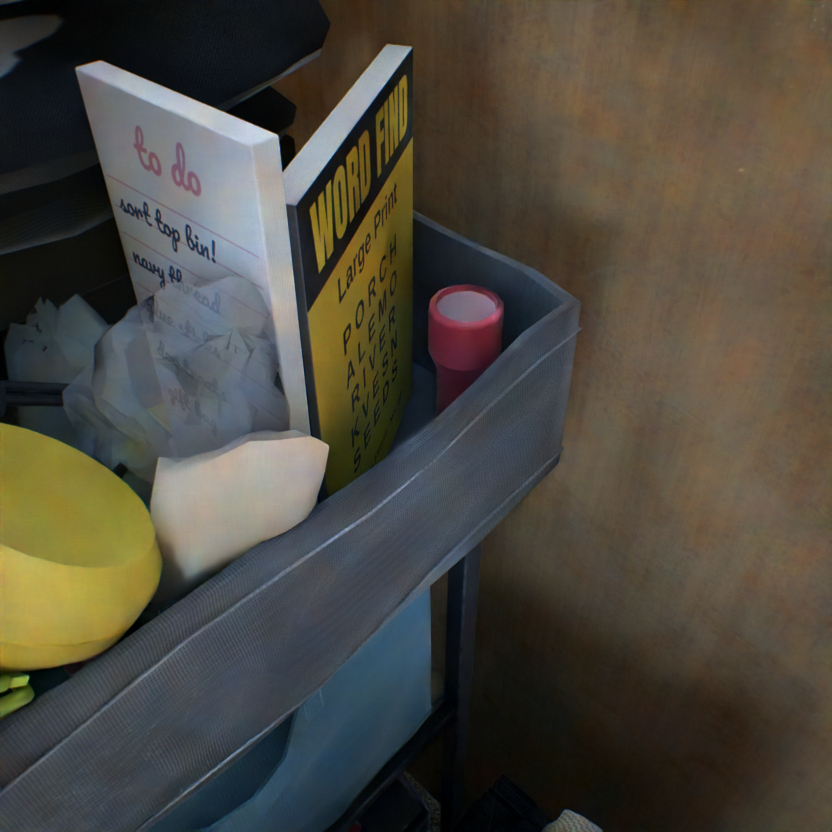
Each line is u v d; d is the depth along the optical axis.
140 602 0.211
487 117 0.414
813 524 0.397
